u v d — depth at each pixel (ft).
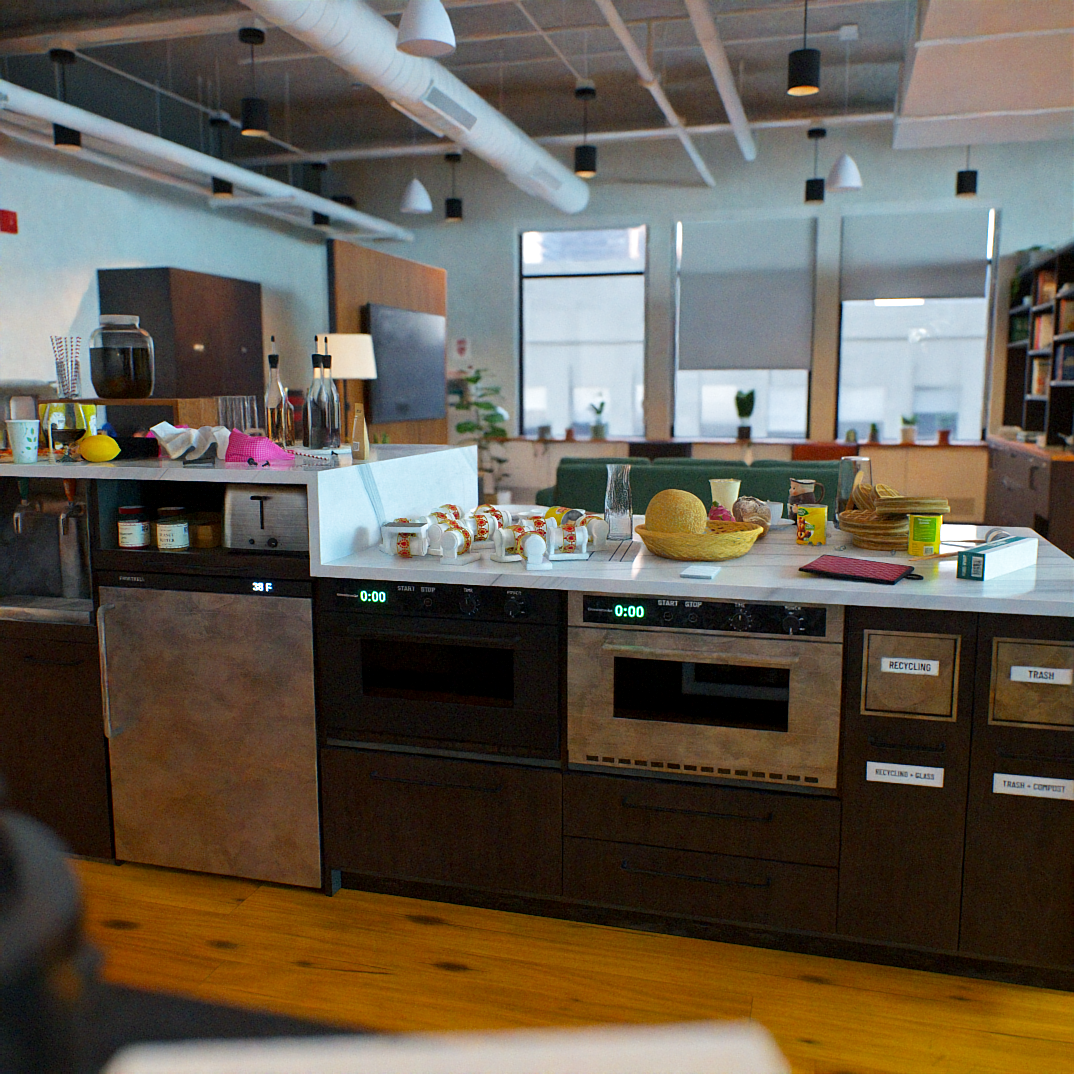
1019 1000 7.050
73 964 1.679
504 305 32.702
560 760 7.792
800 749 7.207
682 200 30.771
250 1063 1.433
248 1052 1.479
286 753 8.359
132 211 24.999
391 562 8.037
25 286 21.788
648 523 8.234
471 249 32.748
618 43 22.707
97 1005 2.210
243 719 8.427
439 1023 6.810
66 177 22.824
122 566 8.547
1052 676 6.706
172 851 8.803
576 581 7.412
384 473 9.030
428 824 8.092
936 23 15.036
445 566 7.854
